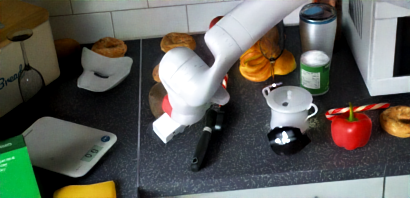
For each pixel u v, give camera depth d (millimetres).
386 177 1713
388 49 1744
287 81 1914
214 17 2111
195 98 1299
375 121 1759
